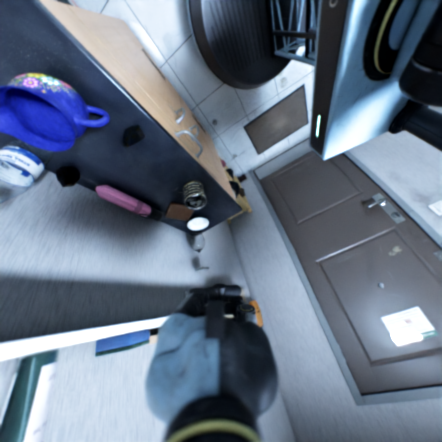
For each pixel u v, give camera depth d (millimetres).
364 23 156
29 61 189
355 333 801
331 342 833
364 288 852
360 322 805
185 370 90
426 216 796
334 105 248
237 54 610
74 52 199
